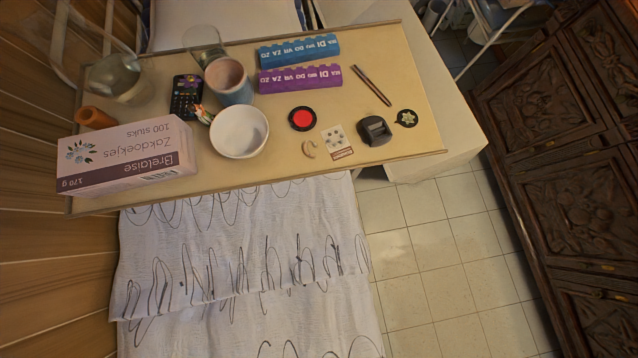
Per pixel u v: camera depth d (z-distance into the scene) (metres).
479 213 1.455
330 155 0.458
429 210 1.455
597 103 0.900
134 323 0.572
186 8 0.784
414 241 1.404
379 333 0.645
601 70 0.875
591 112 0.924
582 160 0.983
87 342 0.606
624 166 0.854
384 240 1.403
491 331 1.283
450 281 1.348
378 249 1.389
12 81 0.540
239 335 0.570
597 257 0.996
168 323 0.579
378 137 0.457
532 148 1.165
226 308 0.598
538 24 1.293
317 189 0.713
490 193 1.490
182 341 0.568
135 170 0.380
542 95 1.103
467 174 1.521
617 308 0.950
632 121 0.793
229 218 0.695
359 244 0.681
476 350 1.258
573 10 0.904
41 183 0.566
